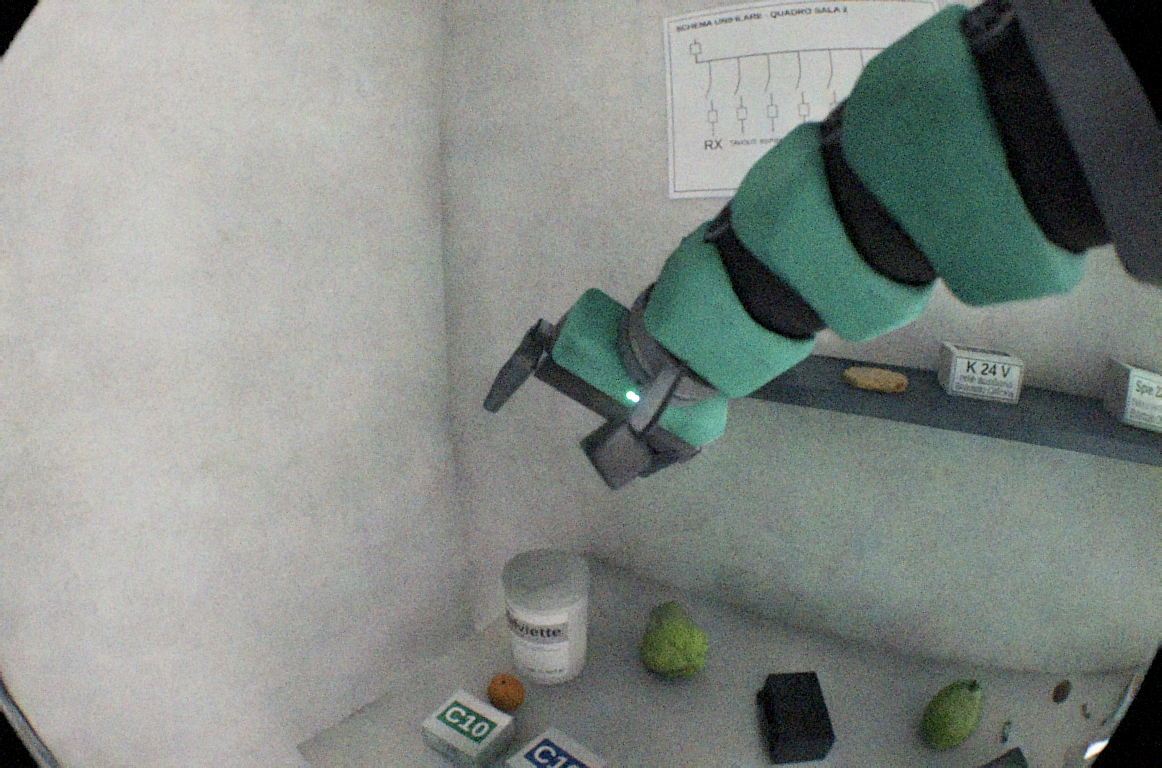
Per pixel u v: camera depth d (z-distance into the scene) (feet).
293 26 2.058
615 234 2.462
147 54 1.428
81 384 1.558
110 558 1.686
